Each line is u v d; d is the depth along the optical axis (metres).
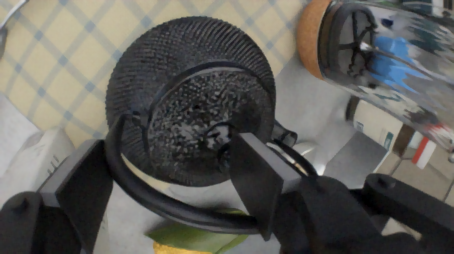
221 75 0.090
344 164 0.342
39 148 0.087
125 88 0.087
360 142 0.348
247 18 0.150
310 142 0.276
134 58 0.088
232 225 0.050
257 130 0.119
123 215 0.191
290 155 0.130
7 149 0.089
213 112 0.097
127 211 0.191
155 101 0.086
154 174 0.114
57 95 0.106
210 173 0.118
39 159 0.077
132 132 0.093
